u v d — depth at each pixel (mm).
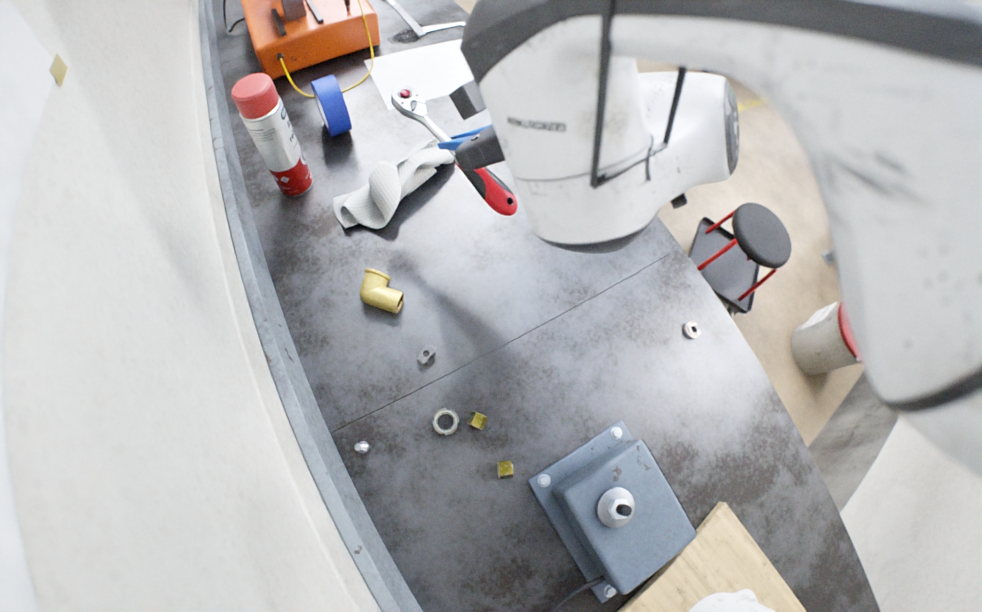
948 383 59
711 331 623
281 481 327
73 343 143
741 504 508
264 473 302
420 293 606
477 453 520
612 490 436
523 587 451
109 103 246
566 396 562
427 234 648
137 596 107
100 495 120
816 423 1476
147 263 253
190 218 382
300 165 607
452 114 767
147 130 321
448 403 544
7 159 117
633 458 461
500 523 485
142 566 121
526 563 464
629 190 210
